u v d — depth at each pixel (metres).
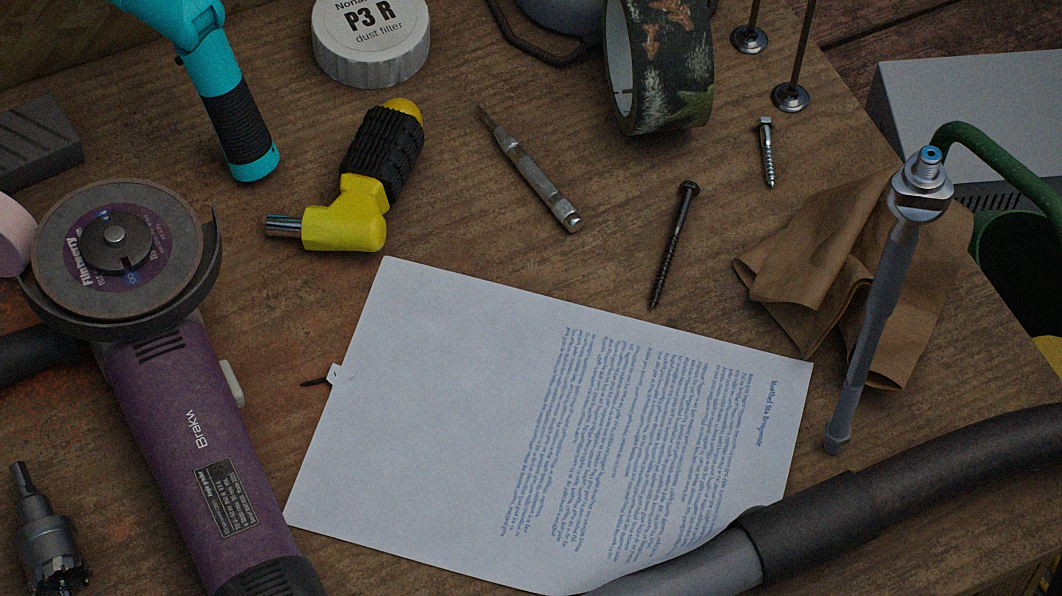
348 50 1.374
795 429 1.247
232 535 1.127
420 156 1.362
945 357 1.284
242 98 1.294
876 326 1.116
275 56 1.408
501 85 1.399
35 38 1.362
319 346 1.274
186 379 1.181
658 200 1.347
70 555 1.149
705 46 1.296
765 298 1.280
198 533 1.138
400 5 1.398
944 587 1.193
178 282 1.202
